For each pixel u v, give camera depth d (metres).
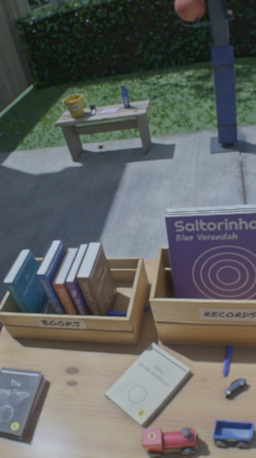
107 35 5.558
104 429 0.859
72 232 2.779
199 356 0.964
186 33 5.308
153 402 0.871
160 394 0.883
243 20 4.990
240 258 0.961
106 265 1.099
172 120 4.015
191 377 0.922
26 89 6.304
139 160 3.458
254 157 3.062
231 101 3.000
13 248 2.780
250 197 2.647
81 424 0.881
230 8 4.917
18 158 4.110
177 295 1.071
